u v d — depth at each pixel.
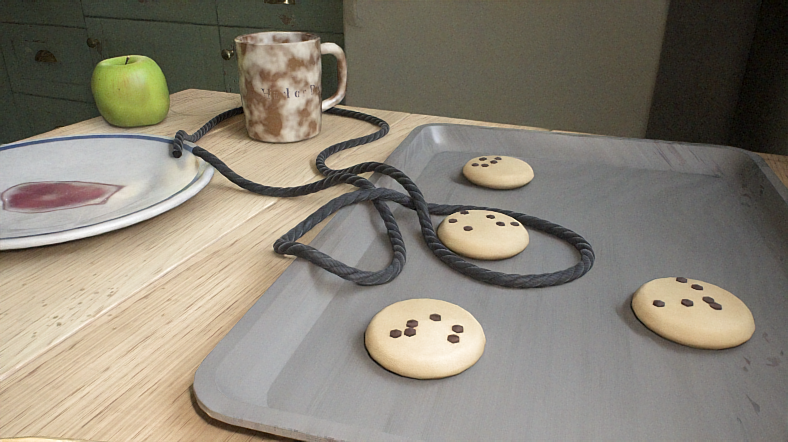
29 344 0.302
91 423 0.253
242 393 0.260
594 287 0.350
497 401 0.263
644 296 0.317
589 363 0.287
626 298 0.339
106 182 0.487
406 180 0.431
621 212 0.446
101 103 0.625
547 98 1.421
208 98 0.767
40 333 0.310
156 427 0.251
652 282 0.329
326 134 0.628
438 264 0.374
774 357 0.292
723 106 1.954
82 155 0.531
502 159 0.507
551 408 0.259
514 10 1.375
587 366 0.285
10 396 0.268
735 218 0.437
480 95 1.481
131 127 0.648
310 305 0.324
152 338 0.307
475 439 0.243
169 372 0.283
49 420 0.254
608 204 0.460
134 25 1.976
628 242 0.402
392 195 0.414
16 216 0.427
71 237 0.370
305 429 0.220
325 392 0.268
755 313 0.326
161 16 1.920
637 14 1.281
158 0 1.901
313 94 0.592
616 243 0.400
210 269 0.371
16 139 2.425
